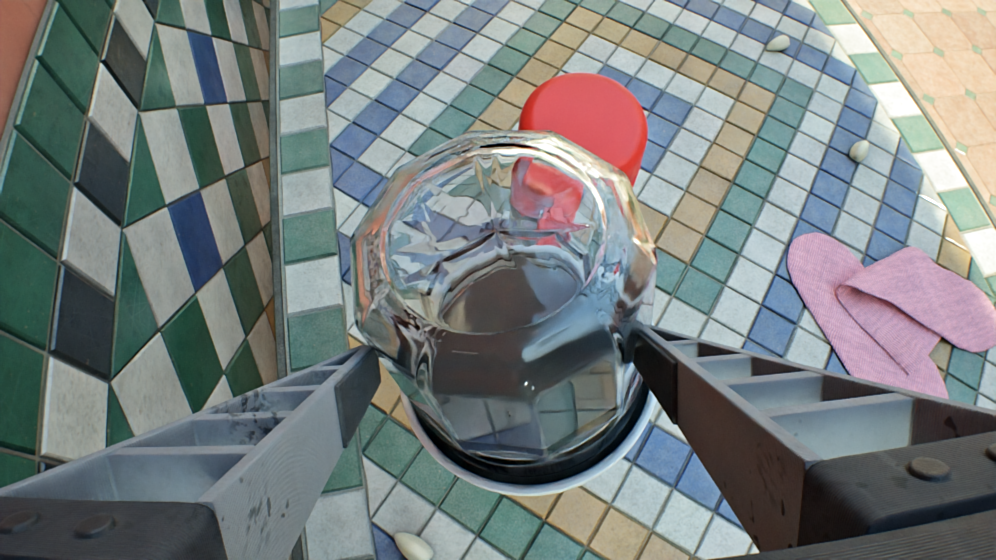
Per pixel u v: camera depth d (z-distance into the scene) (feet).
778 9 2.067
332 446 0.345
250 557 0.222
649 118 1.810
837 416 0.245
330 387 0.353
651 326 0.459
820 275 1.548
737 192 1.682
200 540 0.187
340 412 0.361
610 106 0.867
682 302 1.533
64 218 0.881
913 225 1.635
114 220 1.040
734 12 2.050
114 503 0.198
